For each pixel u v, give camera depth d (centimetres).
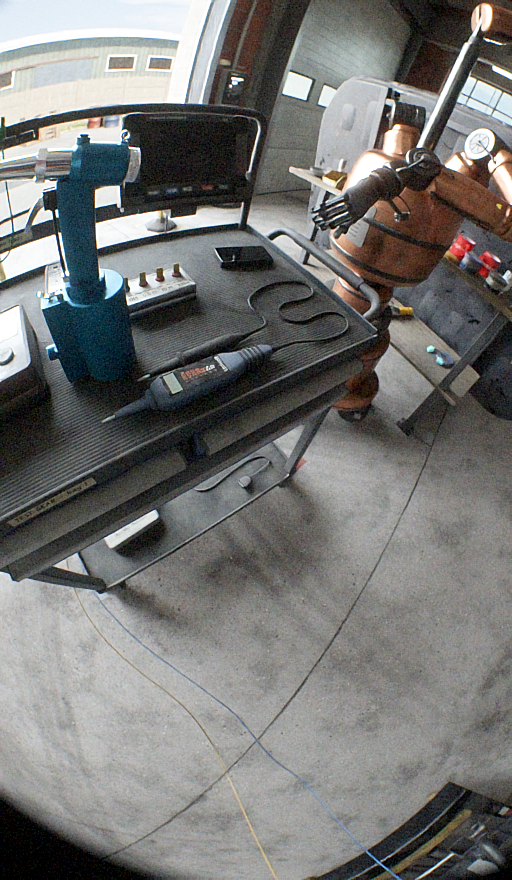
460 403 190.7
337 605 97.6
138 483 33.2
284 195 358.8
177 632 76.1
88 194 19.3
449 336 162.4
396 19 220.4
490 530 135.7
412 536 123.7
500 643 96.1
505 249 109.7
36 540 23.9
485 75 282.9
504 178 50.5
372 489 133.5
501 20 25.2
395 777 49.7
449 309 153.2
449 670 86.0
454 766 51.9
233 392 41.1
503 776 42.1
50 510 26.7
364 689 77.4
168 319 45.8
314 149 351.5
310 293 61.7
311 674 78.3
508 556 128.0
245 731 58.4
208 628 80.5
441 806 29.6
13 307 29.6
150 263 53.9
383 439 153.2
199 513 88.7
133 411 33.0
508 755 51.9
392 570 111.6
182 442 40.7
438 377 136.5
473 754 55.7
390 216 70.9
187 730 53.0
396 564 113.7
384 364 190.5
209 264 58.6
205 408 38.2
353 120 123.6
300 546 109.0
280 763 51.4
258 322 51.4
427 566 116.0
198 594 87.0
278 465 107.8
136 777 31.0
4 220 181.3
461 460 159.9
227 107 42.9
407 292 170.0
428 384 192.0
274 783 44.4
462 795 31.2
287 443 135.9
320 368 51.3
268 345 45.5
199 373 37.9
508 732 62.3
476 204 43.9
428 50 296.3
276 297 57.4
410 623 98.1
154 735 47.4
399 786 46.1
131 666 62.4
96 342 30.3
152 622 75.3
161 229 218.4
